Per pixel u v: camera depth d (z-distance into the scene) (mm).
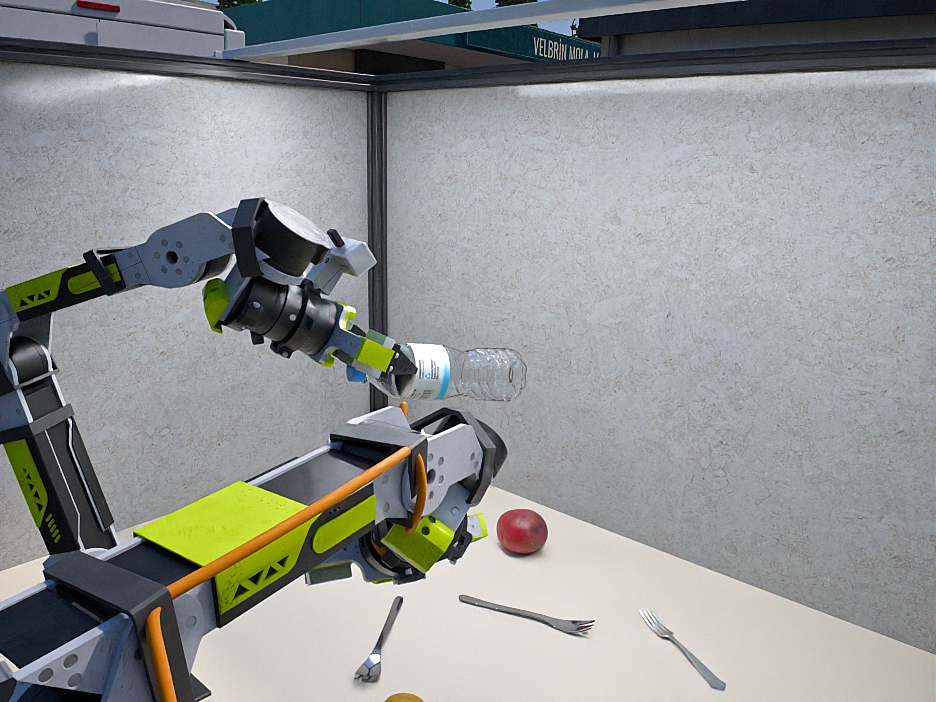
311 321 699
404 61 8034
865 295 956
